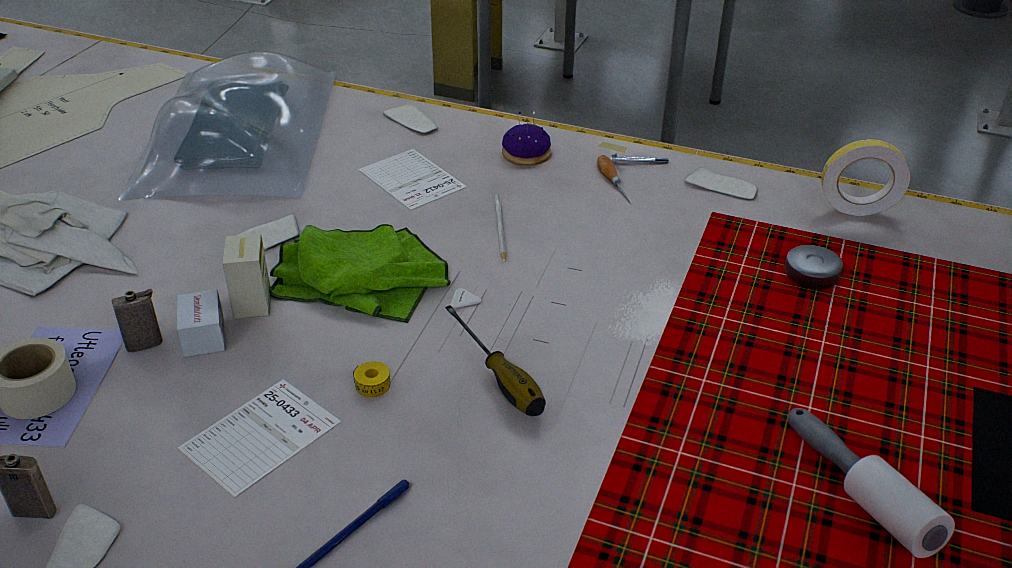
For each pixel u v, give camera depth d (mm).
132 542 999
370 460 1087
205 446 1100
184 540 1001
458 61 3611
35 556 985
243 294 1258
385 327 1267
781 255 1393
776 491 1053
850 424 1132
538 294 1323
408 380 1189
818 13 4374
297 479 1065
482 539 1003
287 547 994
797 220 1466
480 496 1048
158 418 1137
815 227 1452
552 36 4146
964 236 1435
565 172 1572
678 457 1091
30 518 1022
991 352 1231
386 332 1259
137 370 1201
